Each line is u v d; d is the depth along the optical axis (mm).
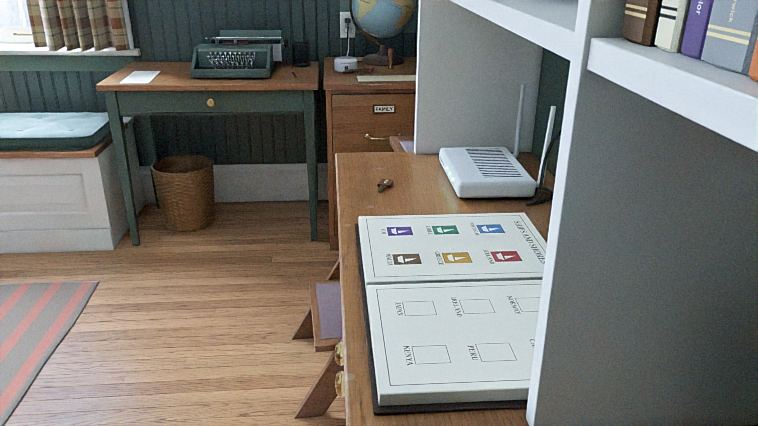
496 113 1338
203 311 2252
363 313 774
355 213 1062
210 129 3046
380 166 1283
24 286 2396
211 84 2451
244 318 2213
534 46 1288
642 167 492
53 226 2628
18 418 1756
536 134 1344
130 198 2631
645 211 508
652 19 405
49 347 2044
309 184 2668
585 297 536
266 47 2635
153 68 2726
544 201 1111
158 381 1899
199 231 2864
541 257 878
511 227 969
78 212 2615
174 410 1784
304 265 2574
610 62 418
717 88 305
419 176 1231
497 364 656
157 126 3020
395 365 653
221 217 3009
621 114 474
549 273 532
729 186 505
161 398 1830
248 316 2225
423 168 1274
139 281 2446
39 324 2164
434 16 1249
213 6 2828
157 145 3057
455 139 1353
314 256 2648
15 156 2479
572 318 544
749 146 283
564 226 508
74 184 2567
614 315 546
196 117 3018
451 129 1344
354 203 1102
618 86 465
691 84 327
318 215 3041
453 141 1355
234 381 1900
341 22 2897
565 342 553
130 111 2490
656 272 532
